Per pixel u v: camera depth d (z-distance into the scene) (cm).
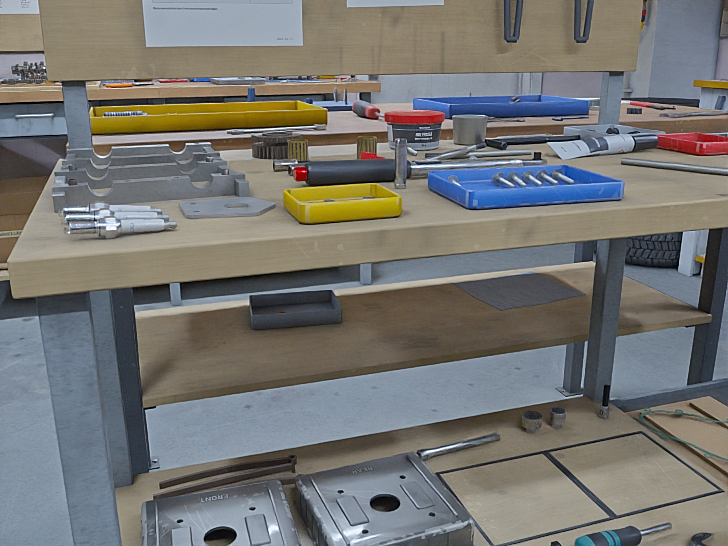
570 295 176.0
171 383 130.9
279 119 129.0
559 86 400.9
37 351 256.0
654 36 379.2
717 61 396.1
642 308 167.2
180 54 94.3
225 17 94.7
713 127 145.4
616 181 67.3
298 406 216.1
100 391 57.3
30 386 229.3
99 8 89.7
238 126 127.0
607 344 126.8
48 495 172.9
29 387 228.6
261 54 97.5
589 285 183.6
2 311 295.4
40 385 230.0
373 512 91.5
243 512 91.6
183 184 67.8
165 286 325.7
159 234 55.3
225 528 89.1
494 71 109.1
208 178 77.5
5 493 173.6
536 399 219.5
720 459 132.0
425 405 216.3
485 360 247.1
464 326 157.1
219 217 60.8
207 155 83.8
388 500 101.7
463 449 114.5
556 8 109.4
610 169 83.7
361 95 301.5
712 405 152.1
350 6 99.5
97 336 97.6
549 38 110.5
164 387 129.4
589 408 127.2
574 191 64.8
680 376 234.0
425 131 98.0
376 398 220.8
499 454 113.0
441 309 167.3
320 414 211.3
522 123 134.5
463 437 118.1
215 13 94.2
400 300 173.4
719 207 67.6
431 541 88.2
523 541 92.8
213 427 204.2
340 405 216.6
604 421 122.7
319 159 92.0
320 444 116.2
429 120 97.3
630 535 90.7
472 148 91.6
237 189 68.7
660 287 320.9
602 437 117.7
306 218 57.6
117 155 89.1
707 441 138.2
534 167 74.9
